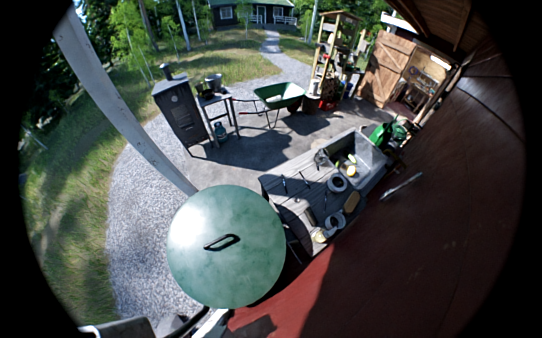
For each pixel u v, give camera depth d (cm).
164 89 107.6
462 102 33.3
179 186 111.3
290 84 238.1
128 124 52.1
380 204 55.7
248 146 213.6
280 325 19.4
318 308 19.0
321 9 996.9
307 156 91.3
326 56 200.3
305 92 216.7
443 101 86.1
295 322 17.7
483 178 8.5
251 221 51.0
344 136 105.2
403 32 166.1
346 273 26.7
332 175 79.5
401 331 5.2
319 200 73.3
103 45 509.5
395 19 154.3
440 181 22.0
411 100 372.9
